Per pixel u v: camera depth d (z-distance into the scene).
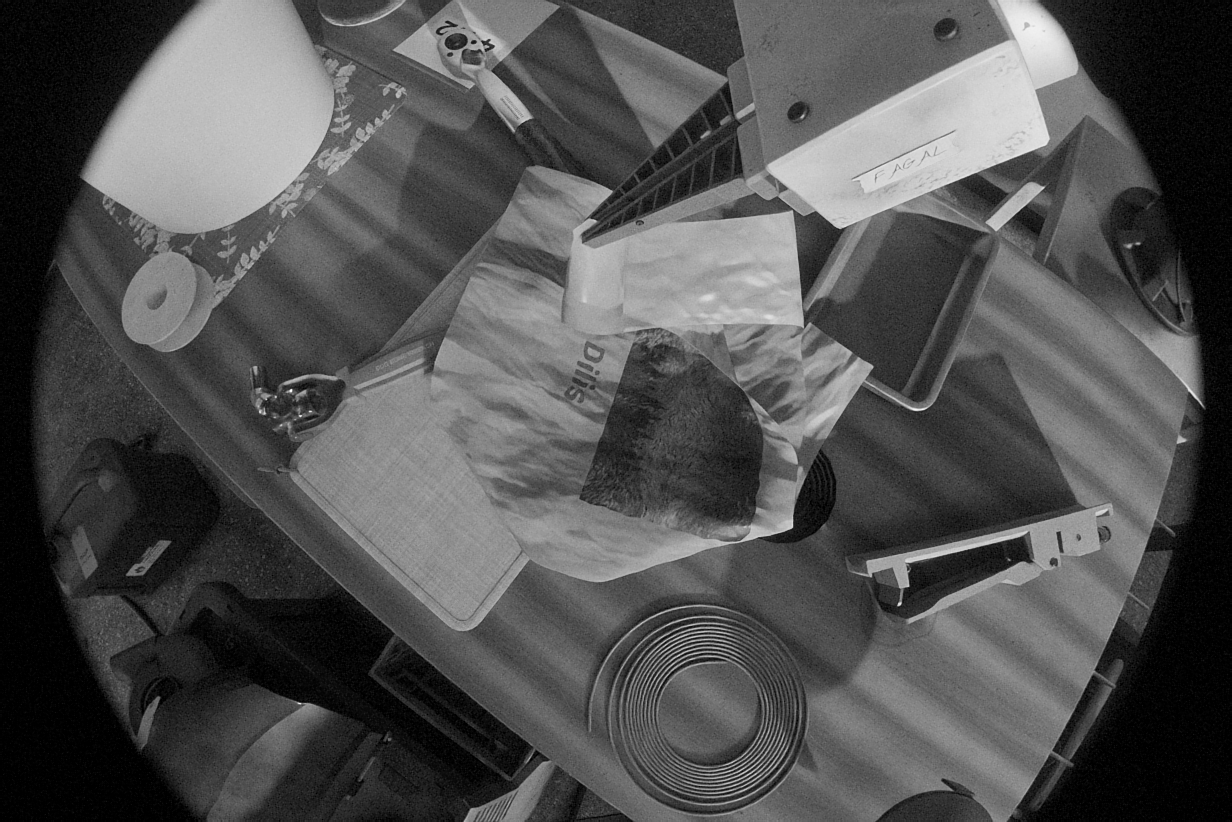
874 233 0.445
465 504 0.400
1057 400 0.408
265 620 0.858
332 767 0.749
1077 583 0.371
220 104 0.364
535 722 0.365
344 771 0.746
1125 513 0.382
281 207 0.475
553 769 0.890
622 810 0.348
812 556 0.386
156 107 0.320
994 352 0.419
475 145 0.485
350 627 1.150
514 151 0.481
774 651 0.371
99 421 1.336
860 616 0.375
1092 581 0.371
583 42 0.513
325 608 1.154
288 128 0.440
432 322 0.437
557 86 0.499
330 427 0.419
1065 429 0.401
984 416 0.407
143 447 1.295
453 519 0.398
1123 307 0.506
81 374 1.377
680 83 0.495
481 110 0.495
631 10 1.616
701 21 1.595
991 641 0.365
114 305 0.462
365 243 0.463
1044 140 0.125
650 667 0.370
